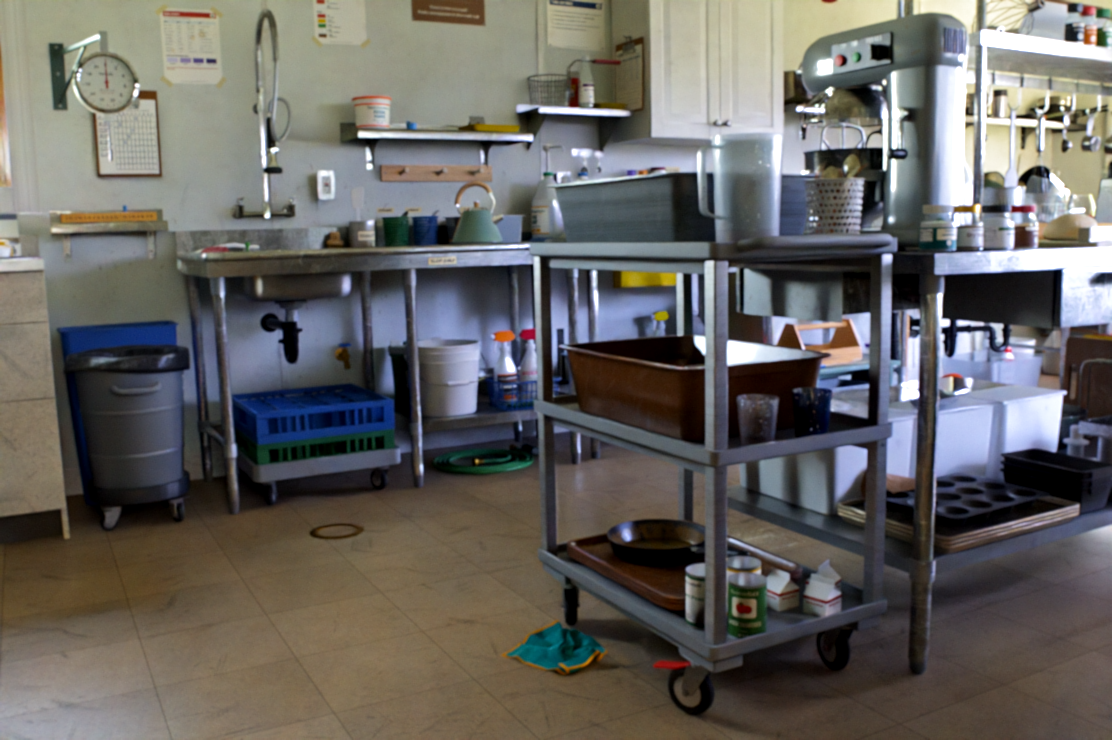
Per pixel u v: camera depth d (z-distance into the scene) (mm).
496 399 3949
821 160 2276
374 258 3520
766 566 2219
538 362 2323
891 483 2362
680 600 1993
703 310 4934
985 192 2567
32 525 3159
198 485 3839
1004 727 1832
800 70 2401
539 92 4466
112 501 3213
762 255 1743
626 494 3574
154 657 2243
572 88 4450
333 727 1908
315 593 2641
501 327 4517
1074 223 2286
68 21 3538
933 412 1979
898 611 2416
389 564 2867
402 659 2216
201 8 3751
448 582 2707
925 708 1920
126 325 3727
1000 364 5791
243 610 2527
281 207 3987
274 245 3942
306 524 3285
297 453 3499
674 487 3654
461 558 2907
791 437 1951
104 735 1881
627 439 1990
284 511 3448
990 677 2042
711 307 1726
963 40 2055
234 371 3974
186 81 3757
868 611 1977
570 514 3337
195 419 3922
